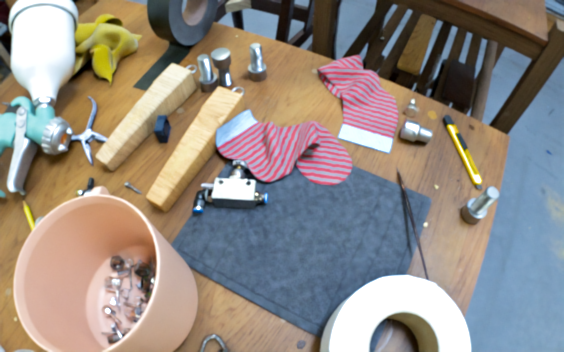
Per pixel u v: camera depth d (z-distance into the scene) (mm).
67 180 492
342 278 403
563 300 1045
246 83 573
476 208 412
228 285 405
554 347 964
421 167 480
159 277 262
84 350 290
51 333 268
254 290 401
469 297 385
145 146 517
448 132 510
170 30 549
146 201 469
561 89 1594
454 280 397
